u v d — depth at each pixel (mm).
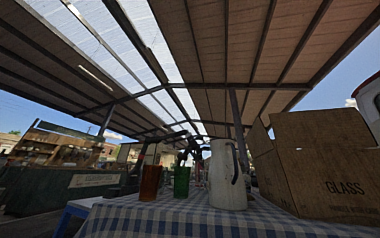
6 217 2090
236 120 4709
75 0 3455
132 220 272
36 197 2231
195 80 6090
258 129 399
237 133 4452
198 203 344
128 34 4296
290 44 3553
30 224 1858
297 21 3040
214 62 4777
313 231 197
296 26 3145
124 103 7744
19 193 2304
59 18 3708
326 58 3677
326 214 238
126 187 760
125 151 6733
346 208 235
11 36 3871
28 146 3418
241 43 3856
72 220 2046
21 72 4905
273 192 358
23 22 3639
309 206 250
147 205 309
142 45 4836
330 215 236
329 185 258
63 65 4814
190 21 3449
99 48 4654
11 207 2192
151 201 351
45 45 4267
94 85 5964
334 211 237
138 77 6166
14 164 2134
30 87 5570
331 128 297
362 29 2794
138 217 272
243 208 287
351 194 243
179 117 10757
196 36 3988
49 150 3725
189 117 10535
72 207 646
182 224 246
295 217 253
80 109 7502
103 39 4404
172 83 6726
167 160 9473
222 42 3969
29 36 3952
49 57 4441
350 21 2814
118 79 6053
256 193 552
